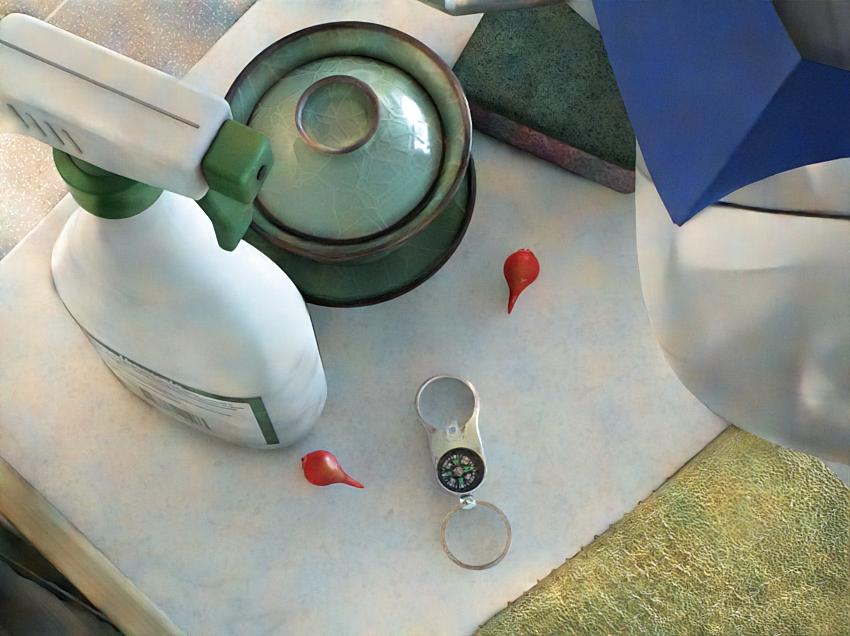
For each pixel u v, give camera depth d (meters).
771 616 0.591
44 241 0.685
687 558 0.601
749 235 0.184
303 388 0.585
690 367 0.206
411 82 0.613
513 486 0.627
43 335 0.672
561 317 0.645
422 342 0.649
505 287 0.651
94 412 0.659
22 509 0.588
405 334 0.651
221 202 0.423
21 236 1.617
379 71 0.611
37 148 1.644
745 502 0.603
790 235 0.179
